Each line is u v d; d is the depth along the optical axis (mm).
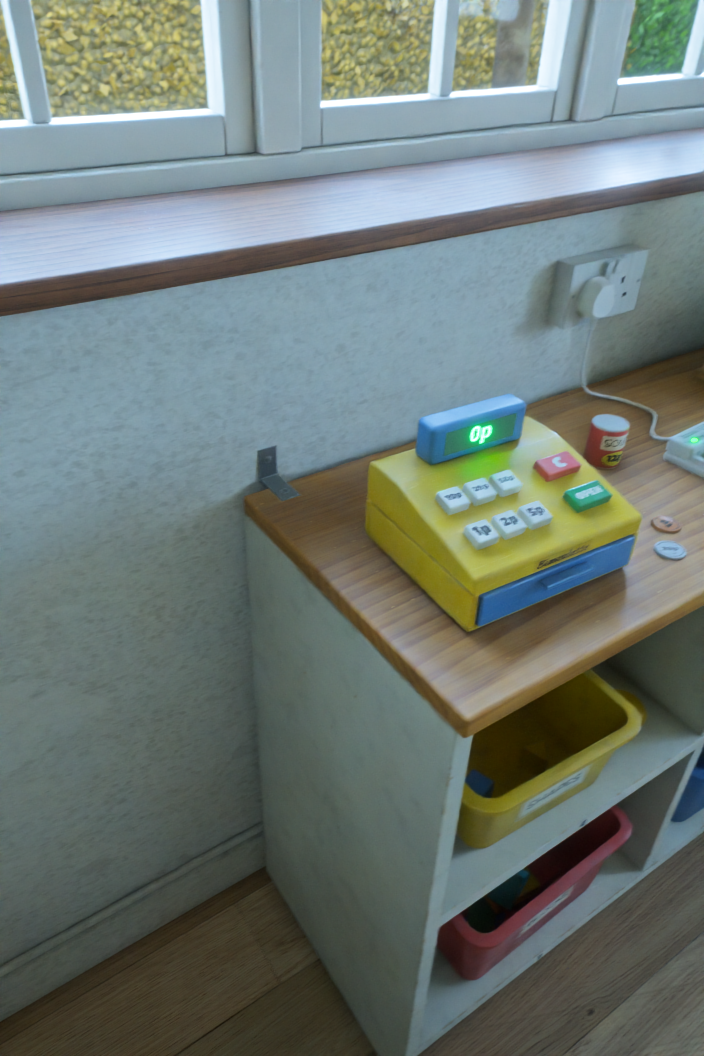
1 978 1115
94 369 748
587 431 1047
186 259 719
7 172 830
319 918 1170
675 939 1276
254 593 970
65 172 853
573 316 1053
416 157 1076
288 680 965
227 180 945
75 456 783
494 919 1153
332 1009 1177
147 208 848
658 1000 1201
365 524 834
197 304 774
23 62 797
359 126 1026
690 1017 1184
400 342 947
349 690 818
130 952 1237
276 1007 1178
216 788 1191
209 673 1053
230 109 923
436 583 740
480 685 671
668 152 1169
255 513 885
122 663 957
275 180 971
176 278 722
